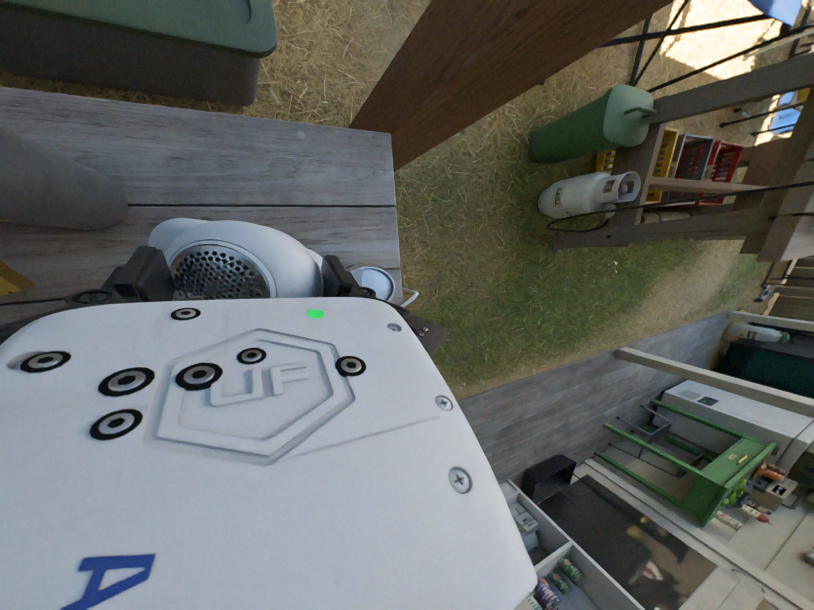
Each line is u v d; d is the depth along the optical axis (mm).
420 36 255
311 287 141
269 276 128
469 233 1126
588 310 1674
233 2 436
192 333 66
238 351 66
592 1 163
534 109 1056
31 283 235
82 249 246
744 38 1432
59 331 59
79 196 184
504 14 178
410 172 935
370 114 387
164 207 260
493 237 1184
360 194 330
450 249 1091
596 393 2123
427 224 1032
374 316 92
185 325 68
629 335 2042
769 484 1997
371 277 245
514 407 1703
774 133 1880
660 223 965
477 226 1131
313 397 60
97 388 50
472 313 1288
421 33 253
